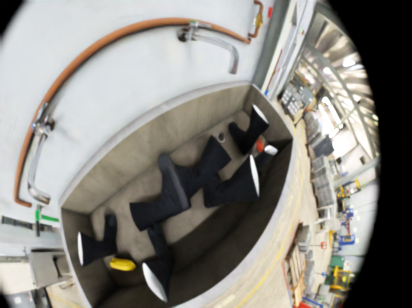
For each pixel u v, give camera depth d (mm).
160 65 249
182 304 129
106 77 174
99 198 452
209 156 436
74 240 232
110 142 327
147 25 106
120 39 113
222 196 371
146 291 246
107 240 354
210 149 443
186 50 235
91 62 108
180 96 387
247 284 543
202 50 250
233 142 613
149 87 296
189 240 436
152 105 363
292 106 1427
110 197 521
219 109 545
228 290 582
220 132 643
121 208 502
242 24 128
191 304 127
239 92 509
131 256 401
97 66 130
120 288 287
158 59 227
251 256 166
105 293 179
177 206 412
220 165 431
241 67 387
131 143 368
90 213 477
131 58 179
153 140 435
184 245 428
